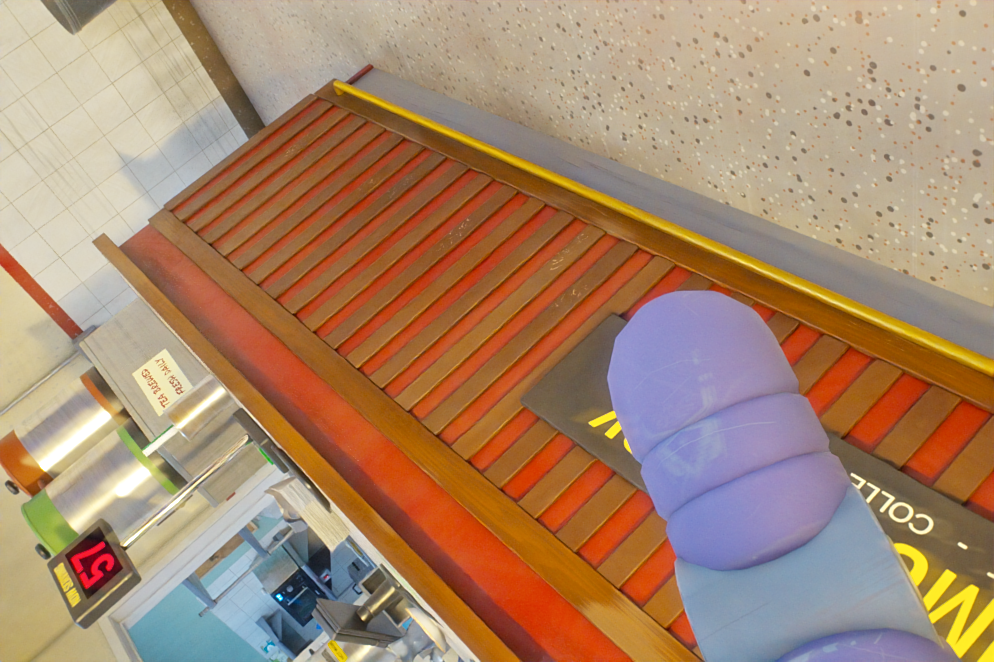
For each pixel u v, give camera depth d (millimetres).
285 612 7314
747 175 1699
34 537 4343
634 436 97
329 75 3081
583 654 1276
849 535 83
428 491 1563
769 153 1609
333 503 1591
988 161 1265
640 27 1649
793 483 86
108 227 3951
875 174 1447
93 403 2315
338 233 2155
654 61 1684
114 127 3795
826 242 1654
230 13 3462
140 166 3927
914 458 1294
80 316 4038
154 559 4773
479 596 1394
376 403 1731
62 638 4637
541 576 1368
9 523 4236
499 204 2008
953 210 1373
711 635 85
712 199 1836
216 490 2202
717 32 1505
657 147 1865
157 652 6677
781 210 1692
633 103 1826
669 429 92
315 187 2345
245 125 4140
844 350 1444
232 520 4848
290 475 2352
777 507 85
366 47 2676
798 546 85
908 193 1420
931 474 1269
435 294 1884
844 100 1392
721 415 90
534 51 1980
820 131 1476
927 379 1356
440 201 2110
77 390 2335
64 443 2288
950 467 1257
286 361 1926
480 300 1826
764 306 1565
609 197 1818
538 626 1328
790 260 1658
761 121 1569
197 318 2146
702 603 86
